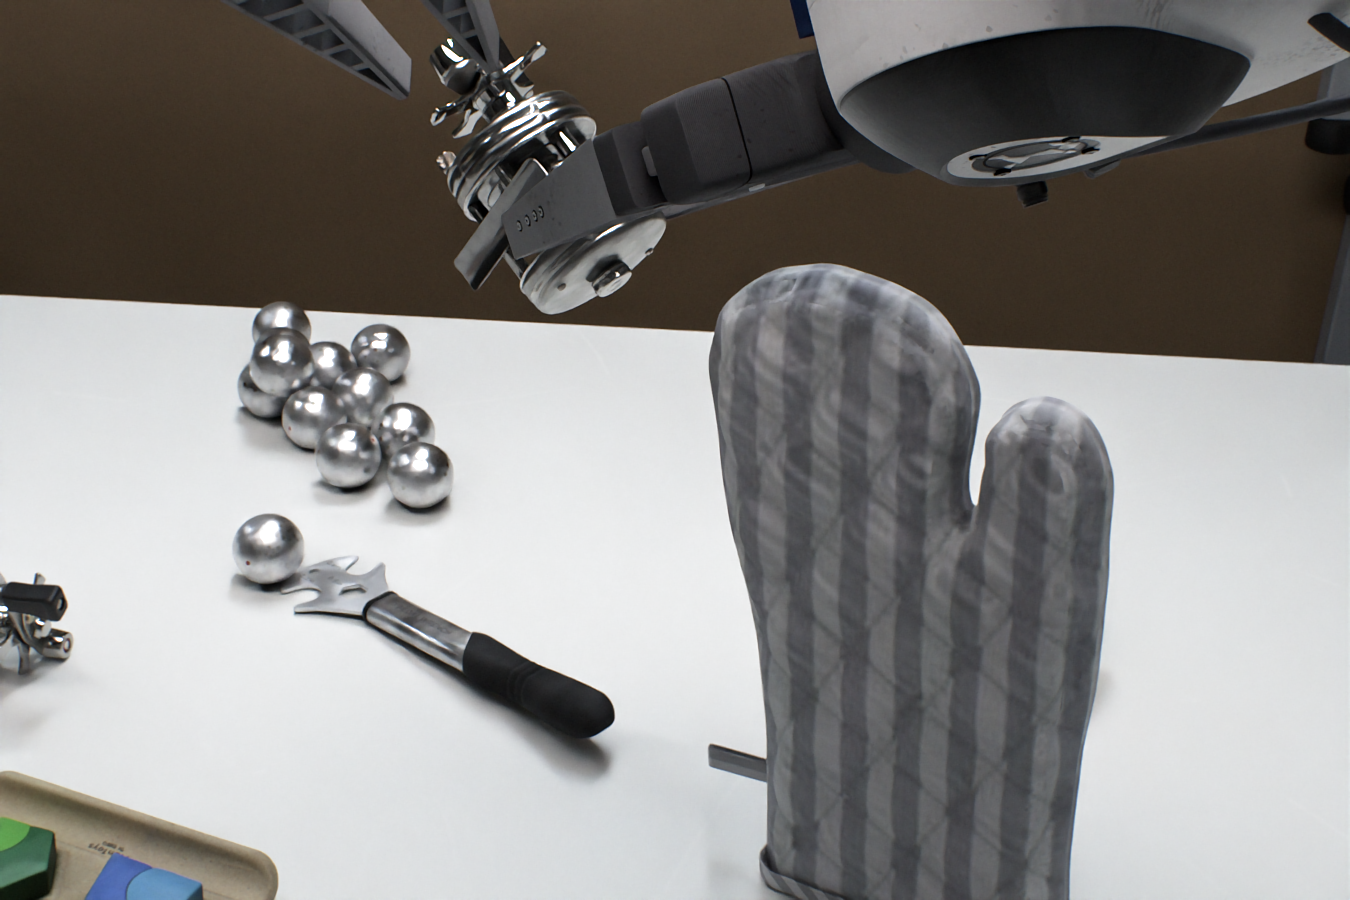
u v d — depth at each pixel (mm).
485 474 1299
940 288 1828
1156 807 1027
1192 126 503
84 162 1812
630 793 1023
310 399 1299
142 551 1206
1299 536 1264
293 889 954
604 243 781
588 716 1029
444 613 1159
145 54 1752
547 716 1042
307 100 1766
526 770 1037
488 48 729
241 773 1027
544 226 740
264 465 1299
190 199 1826
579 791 1024
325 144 1788
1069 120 471
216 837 952
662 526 1250
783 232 1807
